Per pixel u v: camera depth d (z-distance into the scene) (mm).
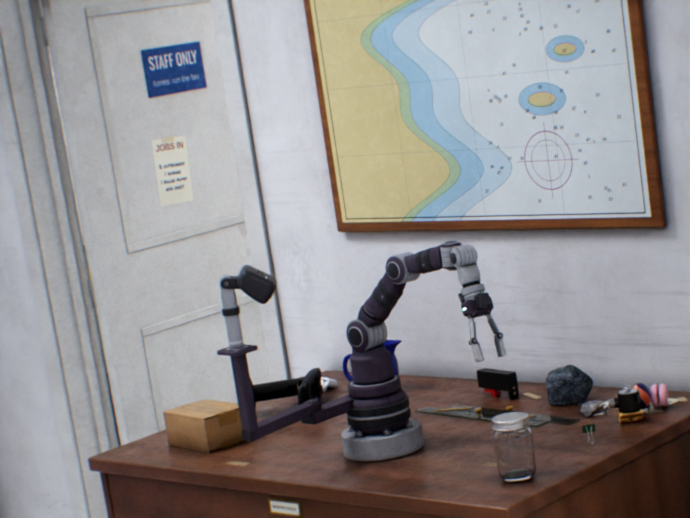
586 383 3776
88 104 5225
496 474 3329
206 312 5629
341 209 4284
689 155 3621
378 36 4067
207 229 5626
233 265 5729
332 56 4178
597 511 3335
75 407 5273
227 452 3775
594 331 3896
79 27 5192
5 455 5556
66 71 5156
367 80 4123
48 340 5227
